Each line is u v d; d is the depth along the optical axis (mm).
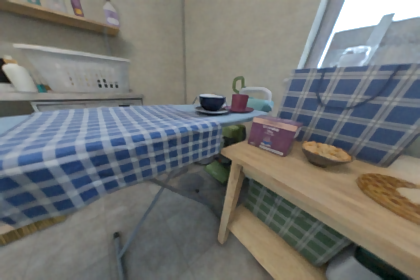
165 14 1386
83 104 867
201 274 660
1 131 262
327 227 459
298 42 775
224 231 709
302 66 845
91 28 1069
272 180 347
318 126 509
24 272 633
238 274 667
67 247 735
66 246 739
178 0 1406
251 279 652
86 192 239
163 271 663
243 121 513
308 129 537
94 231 820
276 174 353
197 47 1461
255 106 706
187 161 380
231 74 1206
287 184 319
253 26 945
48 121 333
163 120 400
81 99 900
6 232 720
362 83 397
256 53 980
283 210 579
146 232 830
